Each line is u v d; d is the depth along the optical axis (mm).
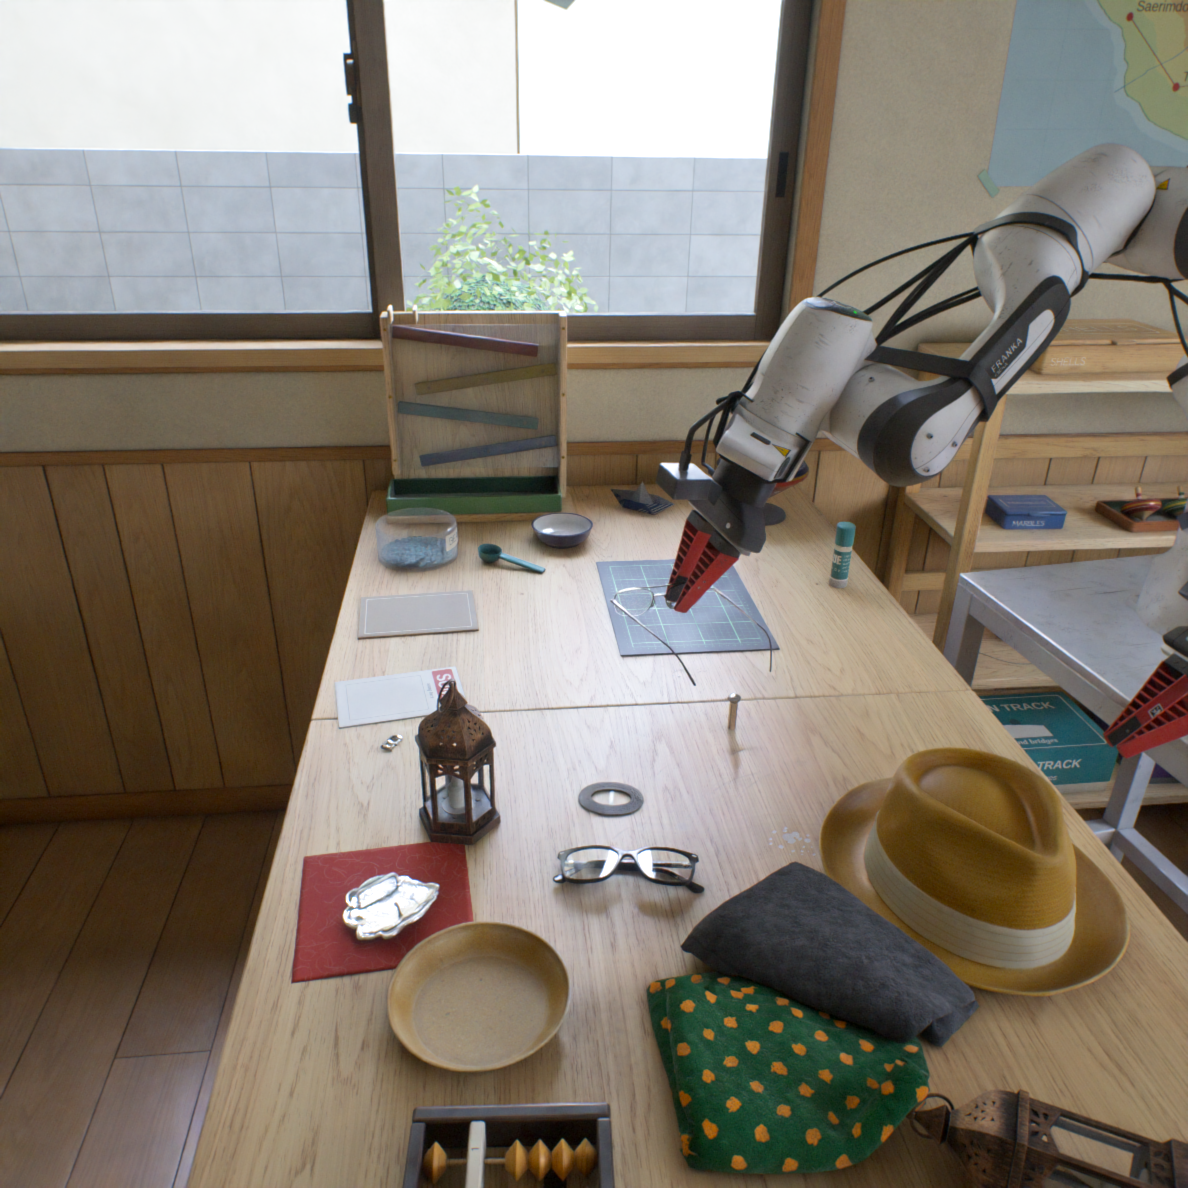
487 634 1351
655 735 1140
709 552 1035
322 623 1964
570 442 1849
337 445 1805
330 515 1862
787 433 968
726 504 1018
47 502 1792
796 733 1148
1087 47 1633
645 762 1092
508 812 1011
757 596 1470
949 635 1557
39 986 1718
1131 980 827
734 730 1151
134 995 1705
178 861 2007
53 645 1923
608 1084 731
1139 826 2155
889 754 1113
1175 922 1899
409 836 975
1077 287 1020
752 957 792
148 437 1762
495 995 798
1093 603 1427
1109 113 1685
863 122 1650
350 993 802
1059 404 1923
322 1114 706
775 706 1199
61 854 2019
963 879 832
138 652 1949
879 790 1031
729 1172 665
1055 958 840
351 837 973
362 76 1570
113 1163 1435
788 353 951
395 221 1673
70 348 1679
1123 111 1686
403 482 1768
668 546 1633
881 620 1407
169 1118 1500
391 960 833
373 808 1013
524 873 931
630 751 1110
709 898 905
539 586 1489
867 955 782
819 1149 656
